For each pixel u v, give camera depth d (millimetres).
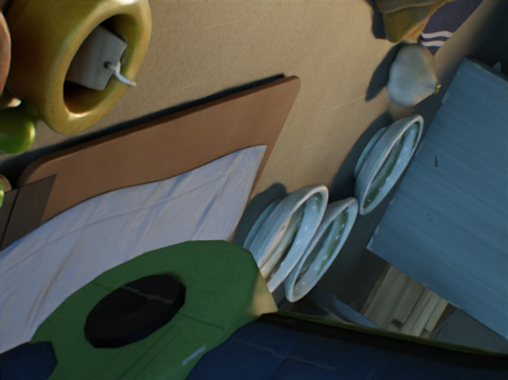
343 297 1138
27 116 328
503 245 1019
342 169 834
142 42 356
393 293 1256
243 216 684
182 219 563
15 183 412
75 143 437
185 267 58
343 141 791
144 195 501
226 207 613
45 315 481
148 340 53
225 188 594
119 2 329
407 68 766
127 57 357
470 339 4076
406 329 1400
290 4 554
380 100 818
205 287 55
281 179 710
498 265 1026
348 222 860
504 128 991
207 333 51
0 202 262
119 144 452
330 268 999
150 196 508
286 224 749
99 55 347
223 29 500
